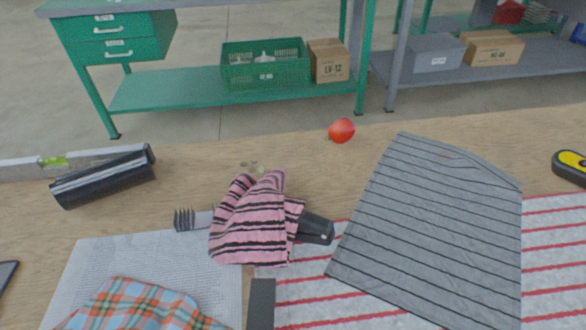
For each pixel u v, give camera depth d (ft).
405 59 8.227
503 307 1.583
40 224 2.074
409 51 7.948
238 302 1.659
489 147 2.480
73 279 1.784
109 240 1.965
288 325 1.558
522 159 2.371
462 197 2.115
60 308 1.667
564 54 8.527
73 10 5.449
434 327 1.530
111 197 2.226
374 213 2.032
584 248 1.809
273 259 1.698
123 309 1.593
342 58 7.481
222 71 7.151
